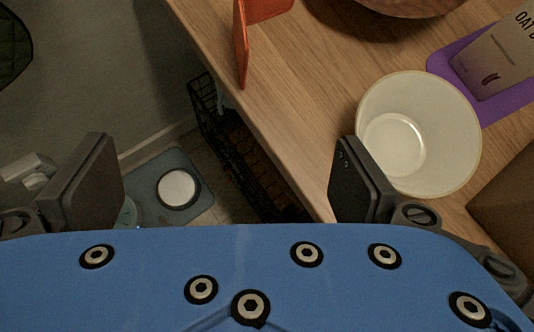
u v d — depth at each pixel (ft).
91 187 0.334
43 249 0.187
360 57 1.535
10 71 1.652
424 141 1.451
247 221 4.250
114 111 2.939
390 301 0.173
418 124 1.457
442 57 1.576
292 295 0.170
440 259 0.202
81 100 2.517
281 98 1.444
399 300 0.174
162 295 0.166
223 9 1.494
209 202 4.228
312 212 1.408
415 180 1.354
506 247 1.391
